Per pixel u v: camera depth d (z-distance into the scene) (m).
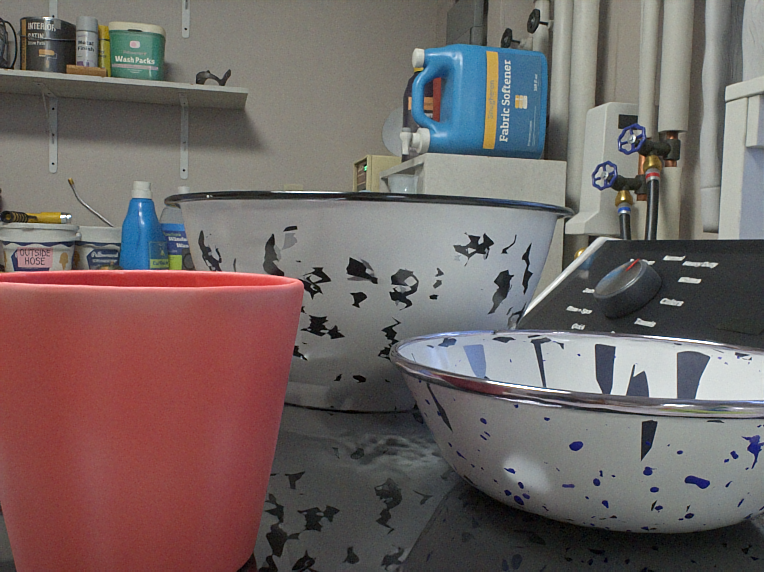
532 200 1.593
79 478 0.200
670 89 1.368
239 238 0.435
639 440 0.240
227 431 0.212
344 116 2.606
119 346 0.192
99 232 2.239
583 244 1.718
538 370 0.416
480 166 1.559
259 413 0.222
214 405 0.207
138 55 2.197
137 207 2.136
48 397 0.196
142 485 0.203
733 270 0.611
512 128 1.580
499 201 0.415
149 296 0.192
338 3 2.574
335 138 2.603
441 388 0.276
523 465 0.265
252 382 0.216
